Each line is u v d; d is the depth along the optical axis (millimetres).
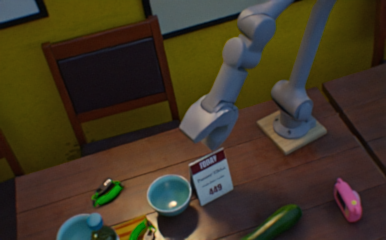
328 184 1290
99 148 1911
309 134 1398
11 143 2048
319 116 1460
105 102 1869
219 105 1162
